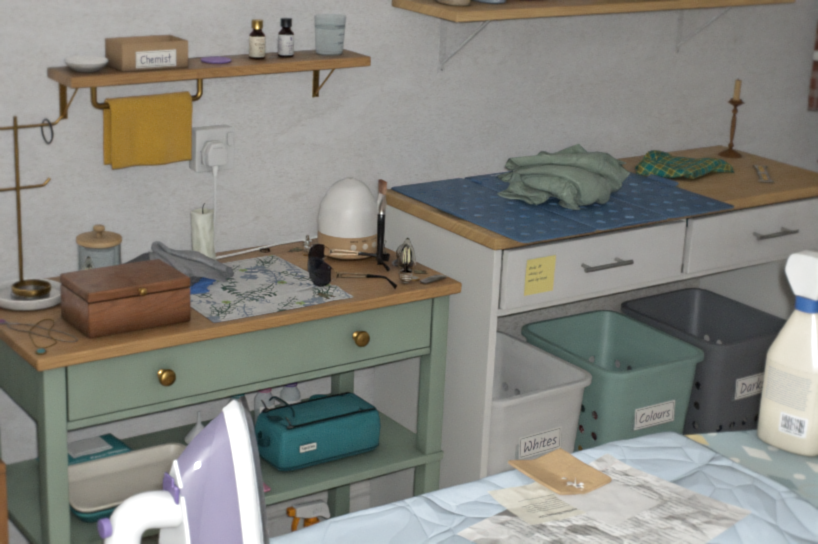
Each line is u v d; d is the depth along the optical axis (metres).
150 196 2.891
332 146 3.106
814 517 1.739
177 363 2.547
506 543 1.641
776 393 1.912
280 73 2.983
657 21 3.549
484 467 3.033
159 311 2.532
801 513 1.747
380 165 3.192
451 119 3.270
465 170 3.334
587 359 3.623
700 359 3.345
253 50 2.859
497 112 3.340
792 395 1.895
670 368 3.295
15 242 2.755
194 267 2.761
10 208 2.730
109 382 2.480
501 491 1.767
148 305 2.516
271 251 2.986
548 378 3.312
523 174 3.050
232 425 1.312
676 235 3.146
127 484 2.726
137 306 2.504
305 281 2.809
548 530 1.677
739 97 3.597
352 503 3.391
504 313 2.947
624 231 3.057
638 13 3.506
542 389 3.113
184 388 2.570
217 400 3.118
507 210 3.056
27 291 2.593
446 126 3.267
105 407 2.489
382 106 3.152
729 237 3.247
